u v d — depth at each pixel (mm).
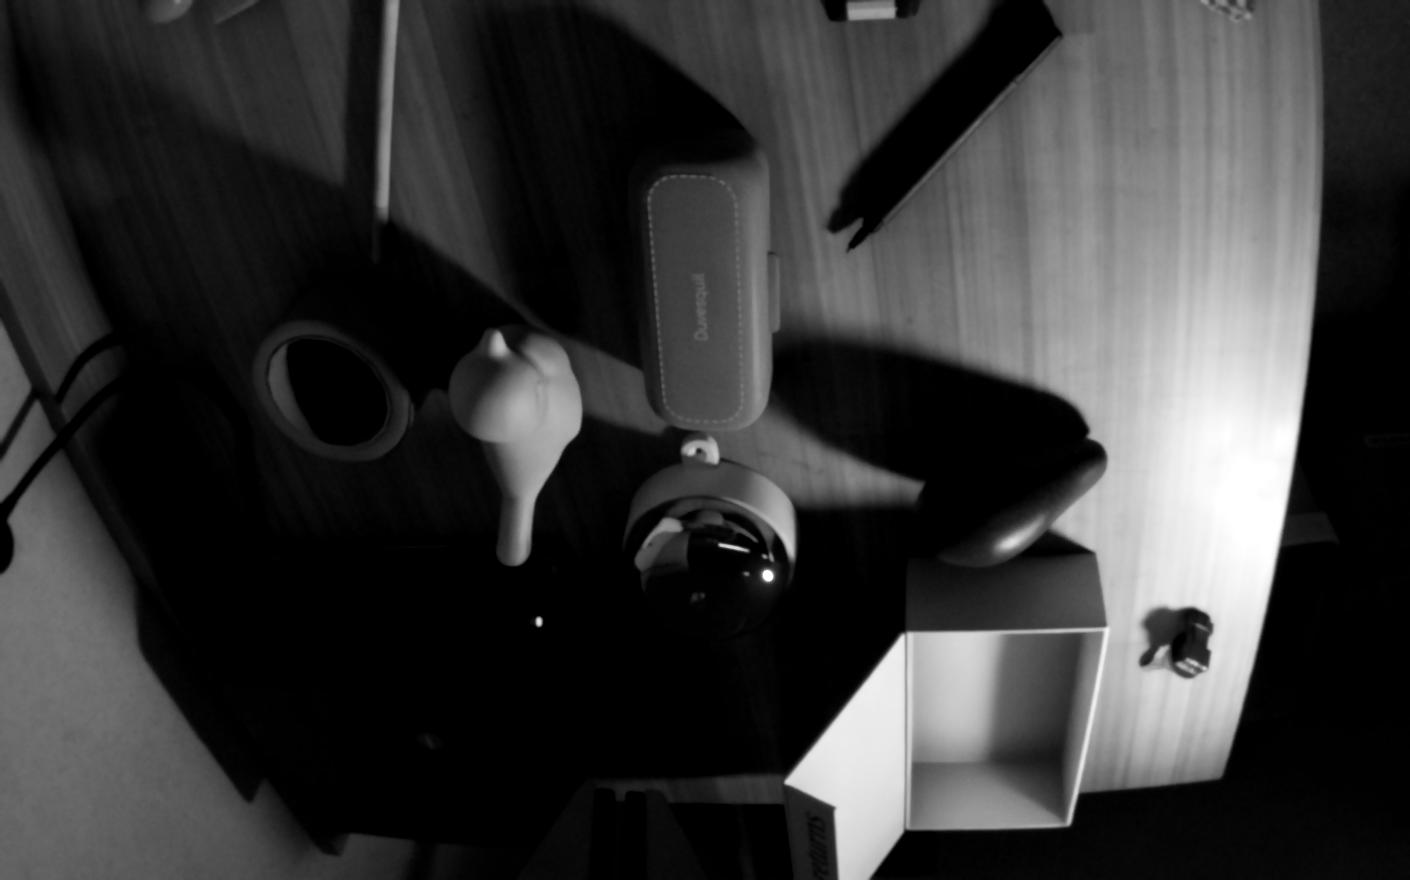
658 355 575
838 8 431
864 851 701
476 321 632
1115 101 496
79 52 556
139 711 692
